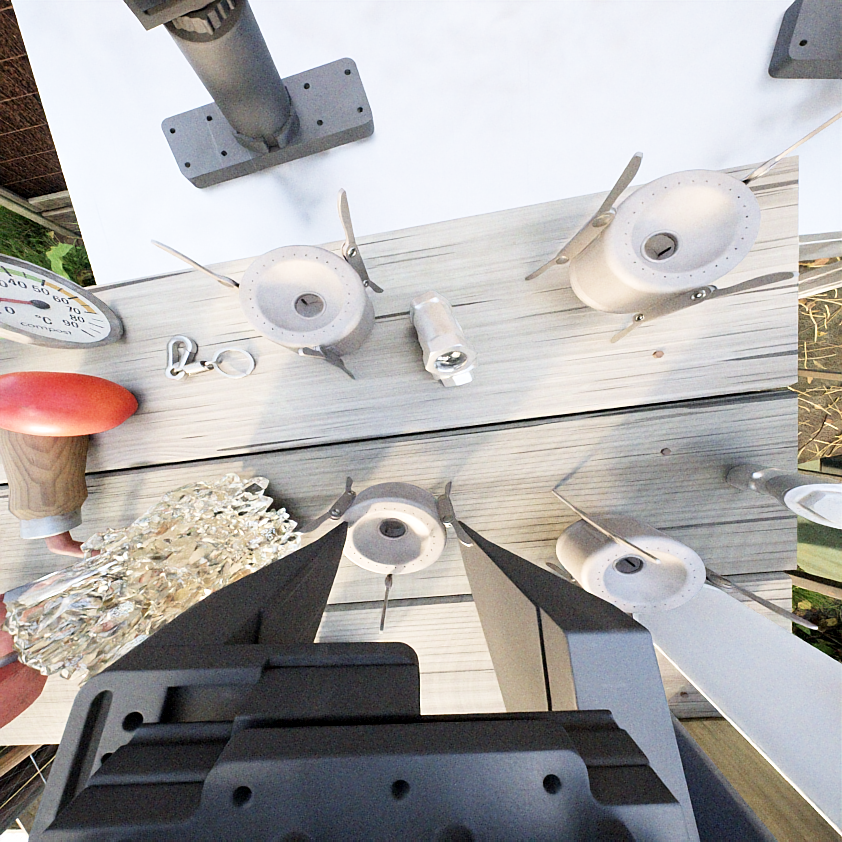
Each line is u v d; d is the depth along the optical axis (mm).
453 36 187
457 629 180
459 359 113
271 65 161
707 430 148
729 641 125
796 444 147
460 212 206
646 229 99
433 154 200
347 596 180
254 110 172
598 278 105
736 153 190
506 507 163
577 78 187
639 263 95
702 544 160
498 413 153
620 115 190
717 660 123
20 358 164
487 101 193
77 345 133
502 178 201
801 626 1018
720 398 148
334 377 155
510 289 141
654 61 183
